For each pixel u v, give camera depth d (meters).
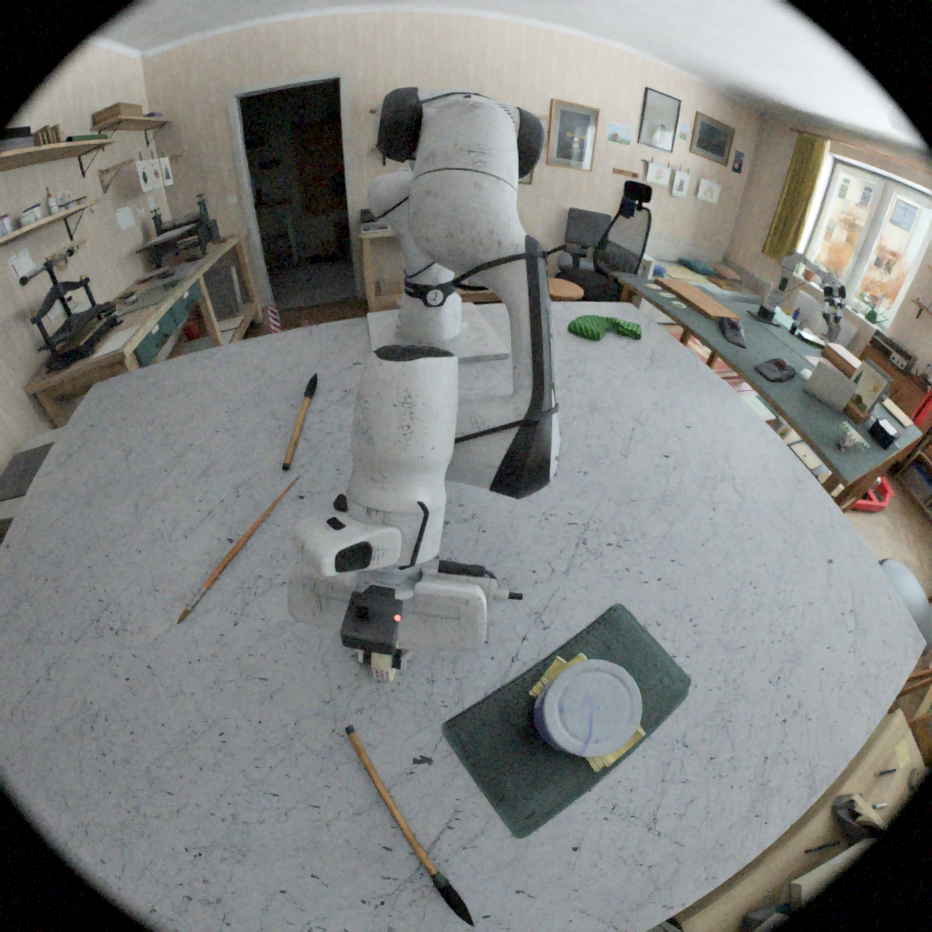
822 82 0.942
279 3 1.049
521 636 0.414
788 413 0.973
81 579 0.399
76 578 0.398
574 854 0.232
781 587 0.434
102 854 0.147
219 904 0.157
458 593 0.324
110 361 0.991
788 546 0.486
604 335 0.943
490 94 2.046
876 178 1.414
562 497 0.562
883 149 1.148
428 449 0.281
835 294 1.218
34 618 0.330
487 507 0.547
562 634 0.414
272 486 0.561
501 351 0.824
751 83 1.556
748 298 3.096
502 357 0.828
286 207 3.584
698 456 0.633
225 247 1.982
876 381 0.887
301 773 0.287
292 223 3.953
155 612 0.391
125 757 0.247
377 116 0.315
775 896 0.251
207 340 2.272
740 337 1.313
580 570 0.476
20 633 0.304
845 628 0.366
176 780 0.248
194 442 0.627
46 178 0.749
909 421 1.036
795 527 0.512
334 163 3.552
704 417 0.720
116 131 1.132
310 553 0.259
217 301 2.484
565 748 0.259
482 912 0.190
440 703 0.357
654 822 0.245
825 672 0.327
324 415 0.683
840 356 1.296
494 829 0.258
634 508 0.548
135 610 0.386
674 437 0.668
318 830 0.244
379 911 0.186
